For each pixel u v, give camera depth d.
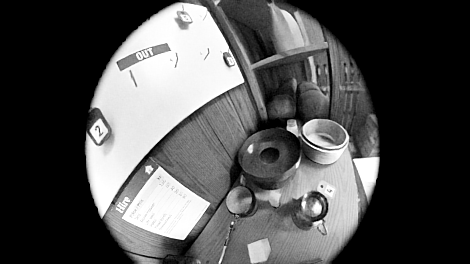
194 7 0.099
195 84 0.190
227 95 0.311
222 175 0.320
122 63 0.056
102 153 0.059
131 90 0.089
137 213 0.109
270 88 0.660
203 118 0.251
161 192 0.161
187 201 0.212
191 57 0.163
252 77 0.353
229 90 0.309
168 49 0.116
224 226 0.235
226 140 0.322
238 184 0.341
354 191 0.098
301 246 0.107
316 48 0.128
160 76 0.125
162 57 0.114
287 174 0.198
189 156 0.224
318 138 0.268
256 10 0.196
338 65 0.111
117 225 0.066
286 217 0.180
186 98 0.180
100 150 0.056
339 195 0.126
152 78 0.114
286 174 0.196
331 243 0.068
